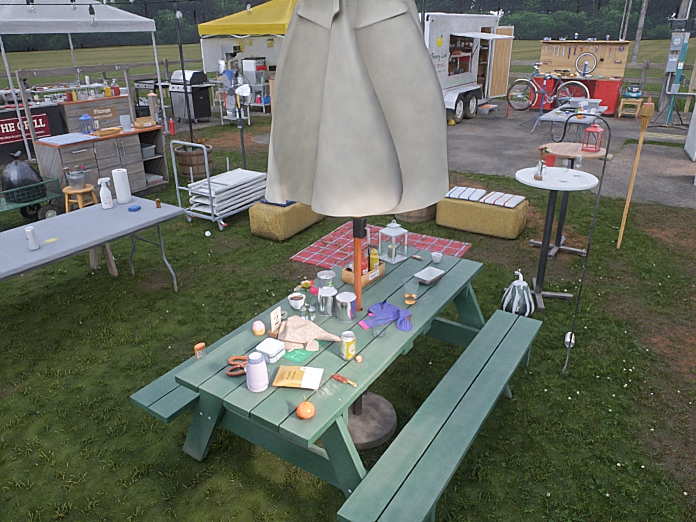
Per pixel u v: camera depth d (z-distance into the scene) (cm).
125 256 537.1
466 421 240.6
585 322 408.7
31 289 466.8
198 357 274.3
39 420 312.7
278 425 198.5
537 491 261.3
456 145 1011.9
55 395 334.0
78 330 406.0
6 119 898.6
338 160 211.5
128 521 247.9
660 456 281.3
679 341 382.7
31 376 352.6
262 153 967.3
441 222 599.5
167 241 568.1
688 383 336.9
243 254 538.5
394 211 224.0
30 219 645.5
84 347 384.2
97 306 438.0
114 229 398.1
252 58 1376.5
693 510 248.4
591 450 286.0
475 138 1072.2
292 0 1426.3
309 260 521.7
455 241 563.2
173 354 374.9
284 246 556.9
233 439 296.8
